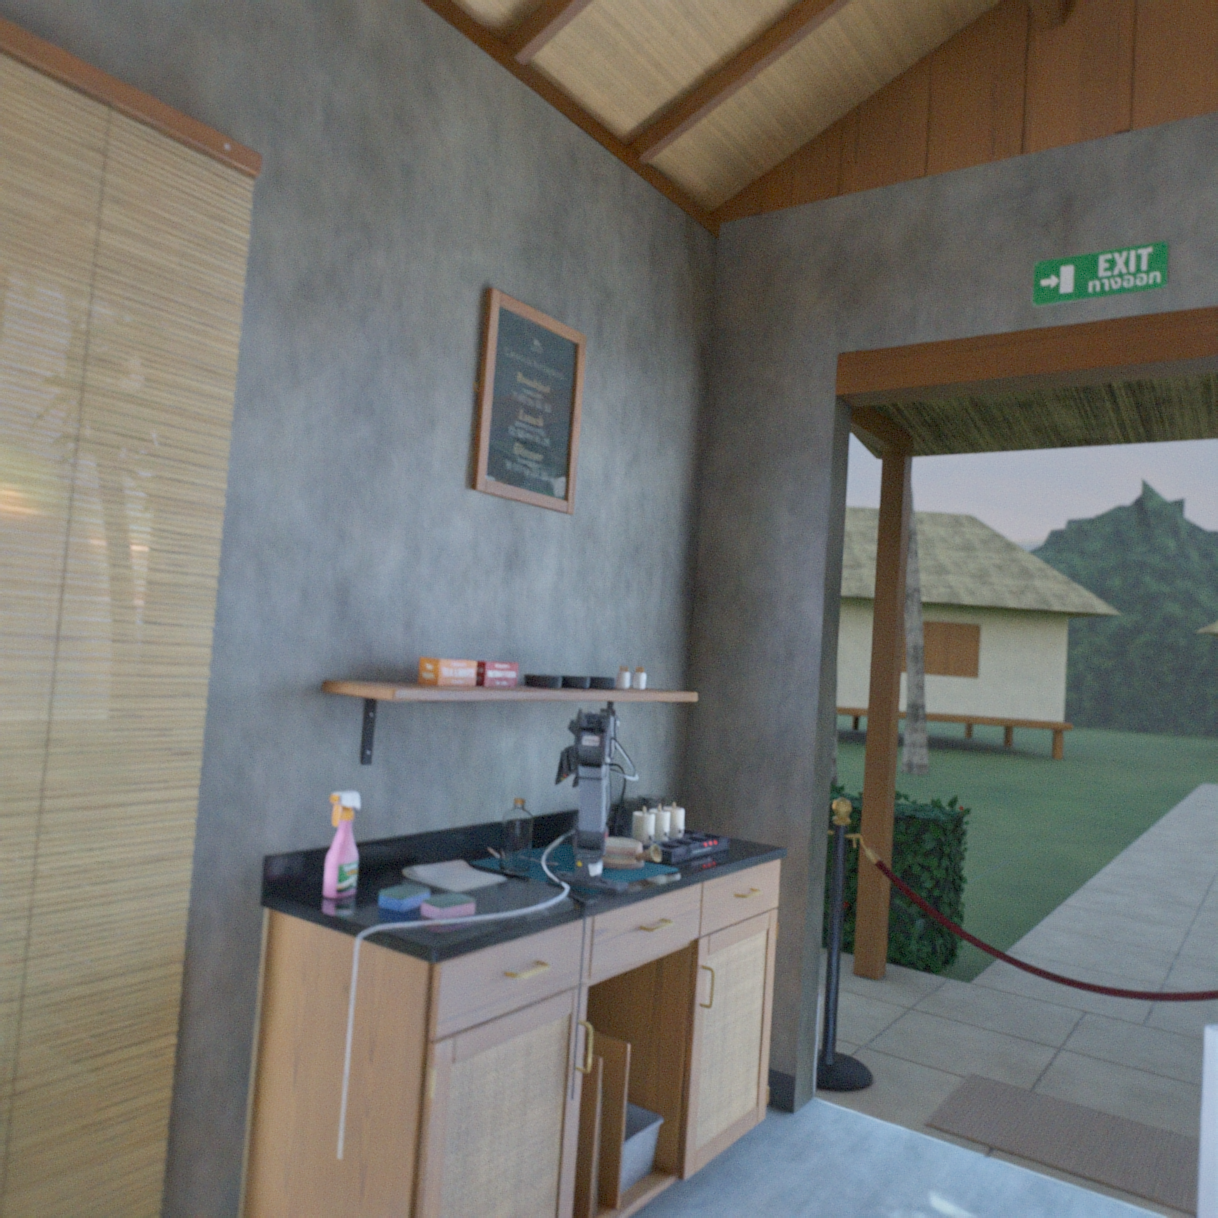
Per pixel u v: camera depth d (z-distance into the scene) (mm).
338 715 2268
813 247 3429
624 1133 2663
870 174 3329
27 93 1631
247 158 1944
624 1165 2473
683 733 3545
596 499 3071
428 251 2460
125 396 1780
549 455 2861
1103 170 2904
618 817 3183
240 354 2035
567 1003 2154
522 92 2735
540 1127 2097
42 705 1677
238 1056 2075
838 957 3566
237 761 2055
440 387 2506
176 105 1906
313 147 2169
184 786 1896
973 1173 2907
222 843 2031
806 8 2885
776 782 3343
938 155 3197
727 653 3492
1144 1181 2923
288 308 2128
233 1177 2073
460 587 2585
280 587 2130
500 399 2681
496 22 2672
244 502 2052
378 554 2353
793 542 3380
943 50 3217
